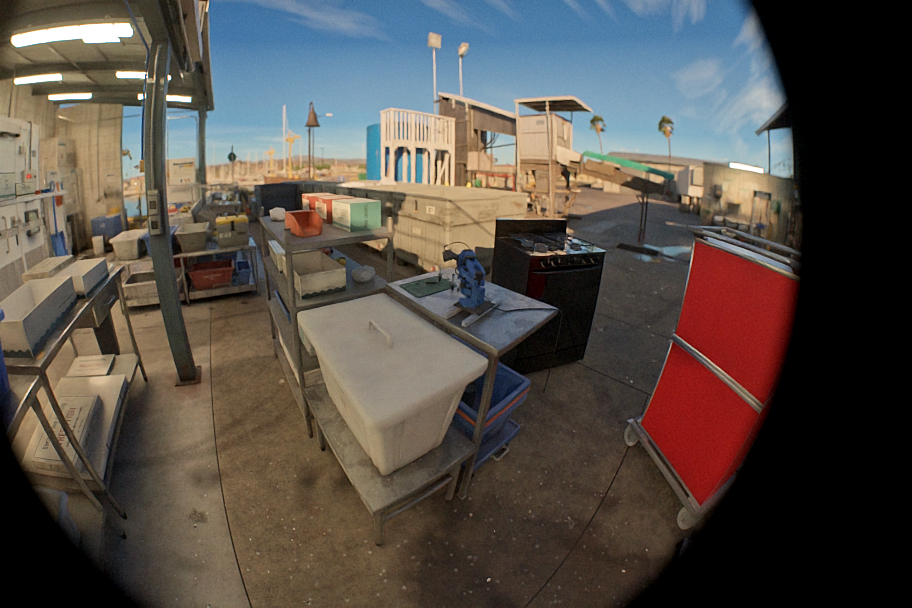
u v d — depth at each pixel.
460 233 3.709
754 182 3.243
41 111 3.103
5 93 1.619
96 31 1.054
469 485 1.124
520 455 1.250
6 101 1.708
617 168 6.697
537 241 1.976
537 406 1.603
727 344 0.532
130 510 0.639
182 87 4.940
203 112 5.175
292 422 1.567
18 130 1.328
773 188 2.546
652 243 5.616
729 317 0.550
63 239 2.610
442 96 12.399
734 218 4.026
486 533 0.840
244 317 2.867
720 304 0.618
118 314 2.444
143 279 2.964
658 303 2.619
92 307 1.000
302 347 1.553
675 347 0.878
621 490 0.788
